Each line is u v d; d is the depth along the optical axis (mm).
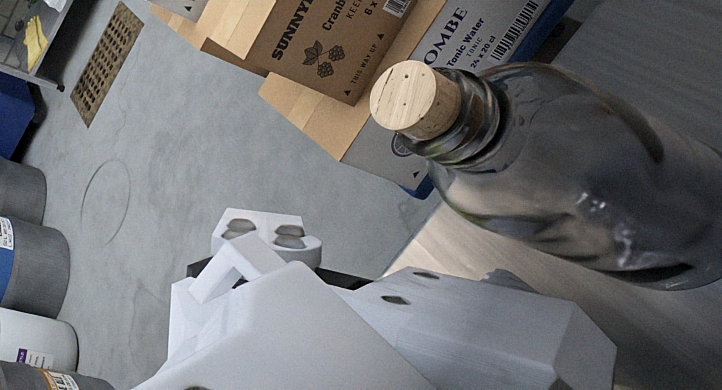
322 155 1484
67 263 2332
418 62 138
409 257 236
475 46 1026
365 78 1052
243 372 68
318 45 1008
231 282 97
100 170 2363
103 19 2753
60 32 3135
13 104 2849
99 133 2460
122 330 1938
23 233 2319
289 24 982
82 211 2383
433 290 120
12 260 2238
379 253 1280
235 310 79
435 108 133
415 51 1004
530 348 96
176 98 2079
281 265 92
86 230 2314
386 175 1094
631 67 194
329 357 77
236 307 79
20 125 2900
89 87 2634
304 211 1478
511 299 117
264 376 69
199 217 1794
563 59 212
